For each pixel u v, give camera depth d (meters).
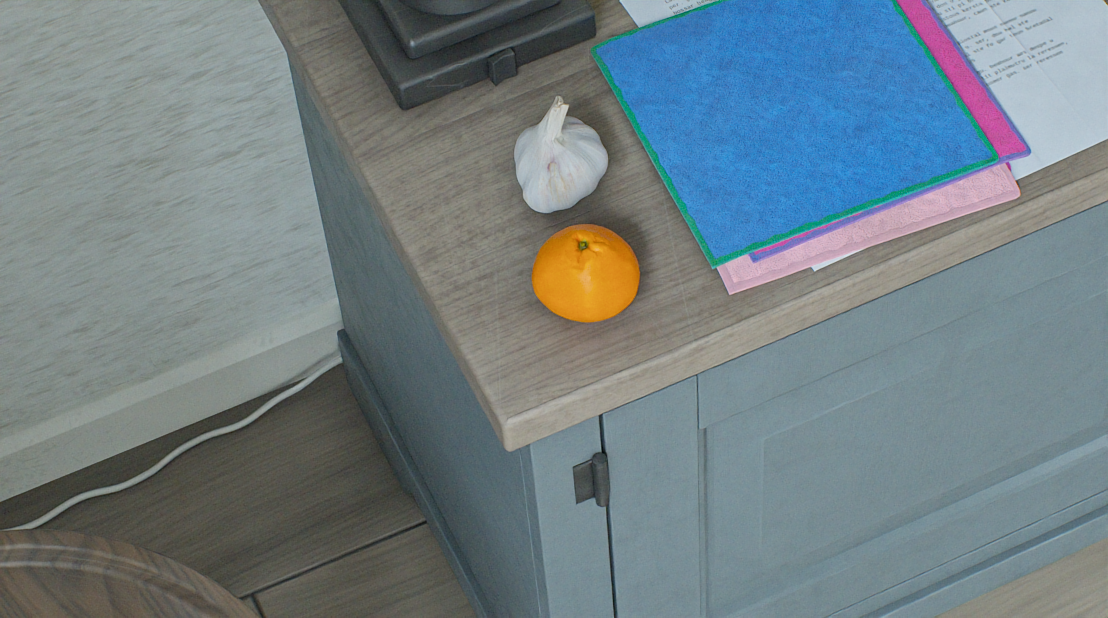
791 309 1.536
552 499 1.628
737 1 1.659
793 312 1.538
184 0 1.821
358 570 2.092
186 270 2.048
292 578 2.091
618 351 1.522
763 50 1.632
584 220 1.577
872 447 1.761
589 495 1.642
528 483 1.624
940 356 1.709
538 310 1.542
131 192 1.950
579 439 1.588
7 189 1.889
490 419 1.527
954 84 1.611
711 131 1.599
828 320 1.608
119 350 2.088
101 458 2.163
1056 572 2.052
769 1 1.656
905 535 1.889
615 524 1.687
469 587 1.994
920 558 1.924
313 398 2.188
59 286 1.996
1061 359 1.783
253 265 2.079
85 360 2.079
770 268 1.545
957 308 1.665
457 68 1.621
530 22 1.634
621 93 1.624
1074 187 1.572
